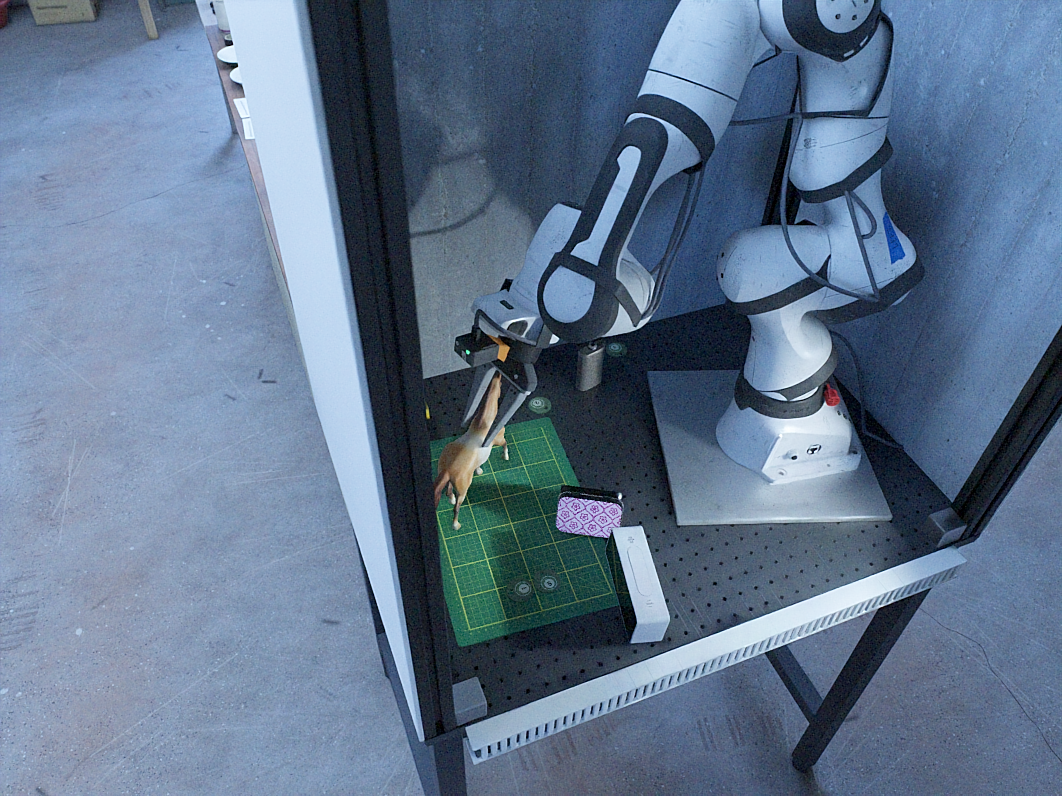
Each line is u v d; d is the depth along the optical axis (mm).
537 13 1084
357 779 1851
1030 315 1073
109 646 2055
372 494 724
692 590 1167
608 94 1204
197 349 2807
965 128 1093
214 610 2131
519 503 1262
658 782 1861
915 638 2122
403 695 1757
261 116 833
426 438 650
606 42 1148
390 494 679
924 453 1316
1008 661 2085
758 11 935
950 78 1095
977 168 1091
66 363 2745
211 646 2062
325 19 415
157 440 2523
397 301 549
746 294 1088
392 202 498
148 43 4454
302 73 441
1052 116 977
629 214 931
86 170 3566
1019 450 1094
